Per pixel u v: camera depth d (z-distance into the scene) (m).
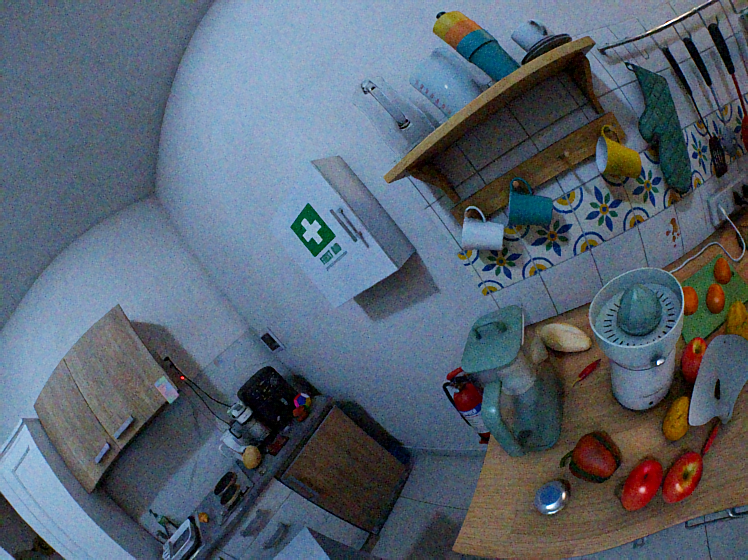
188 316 1.374
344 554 0.438
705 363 0.105
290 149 0.704
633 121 0.228
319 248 0.700
